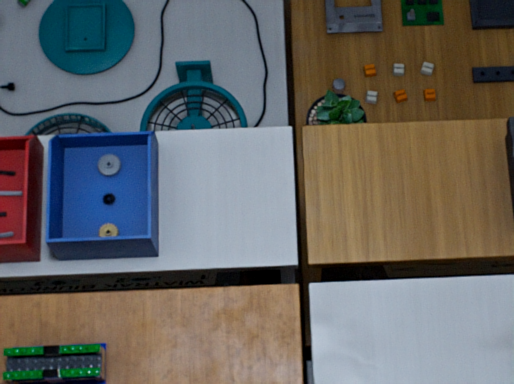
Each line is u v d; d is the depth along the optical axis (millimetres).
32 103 1708
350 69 1734
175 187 1204
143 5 1763
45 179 1204
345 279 1247
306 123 1639
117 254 1163
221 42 1745
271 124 1703
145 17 1757
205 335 1154
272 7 1765
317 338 1155
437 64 1739
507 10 1766
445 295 1171
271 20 1758
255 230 1190
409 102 1718
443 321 1162
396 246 1187
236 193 1203
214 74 1728
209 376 1141
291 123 2504
